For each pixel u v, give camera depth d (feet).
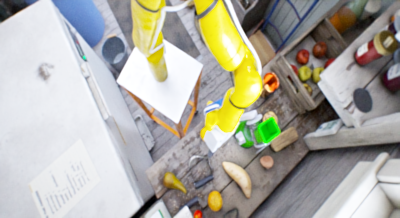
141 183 3.208
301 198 2.369
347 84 2.169
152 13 1.211
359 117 2.087
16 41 2.942
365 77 2.206
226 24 1.127
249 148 3.014
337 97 2.145
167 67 2.949
